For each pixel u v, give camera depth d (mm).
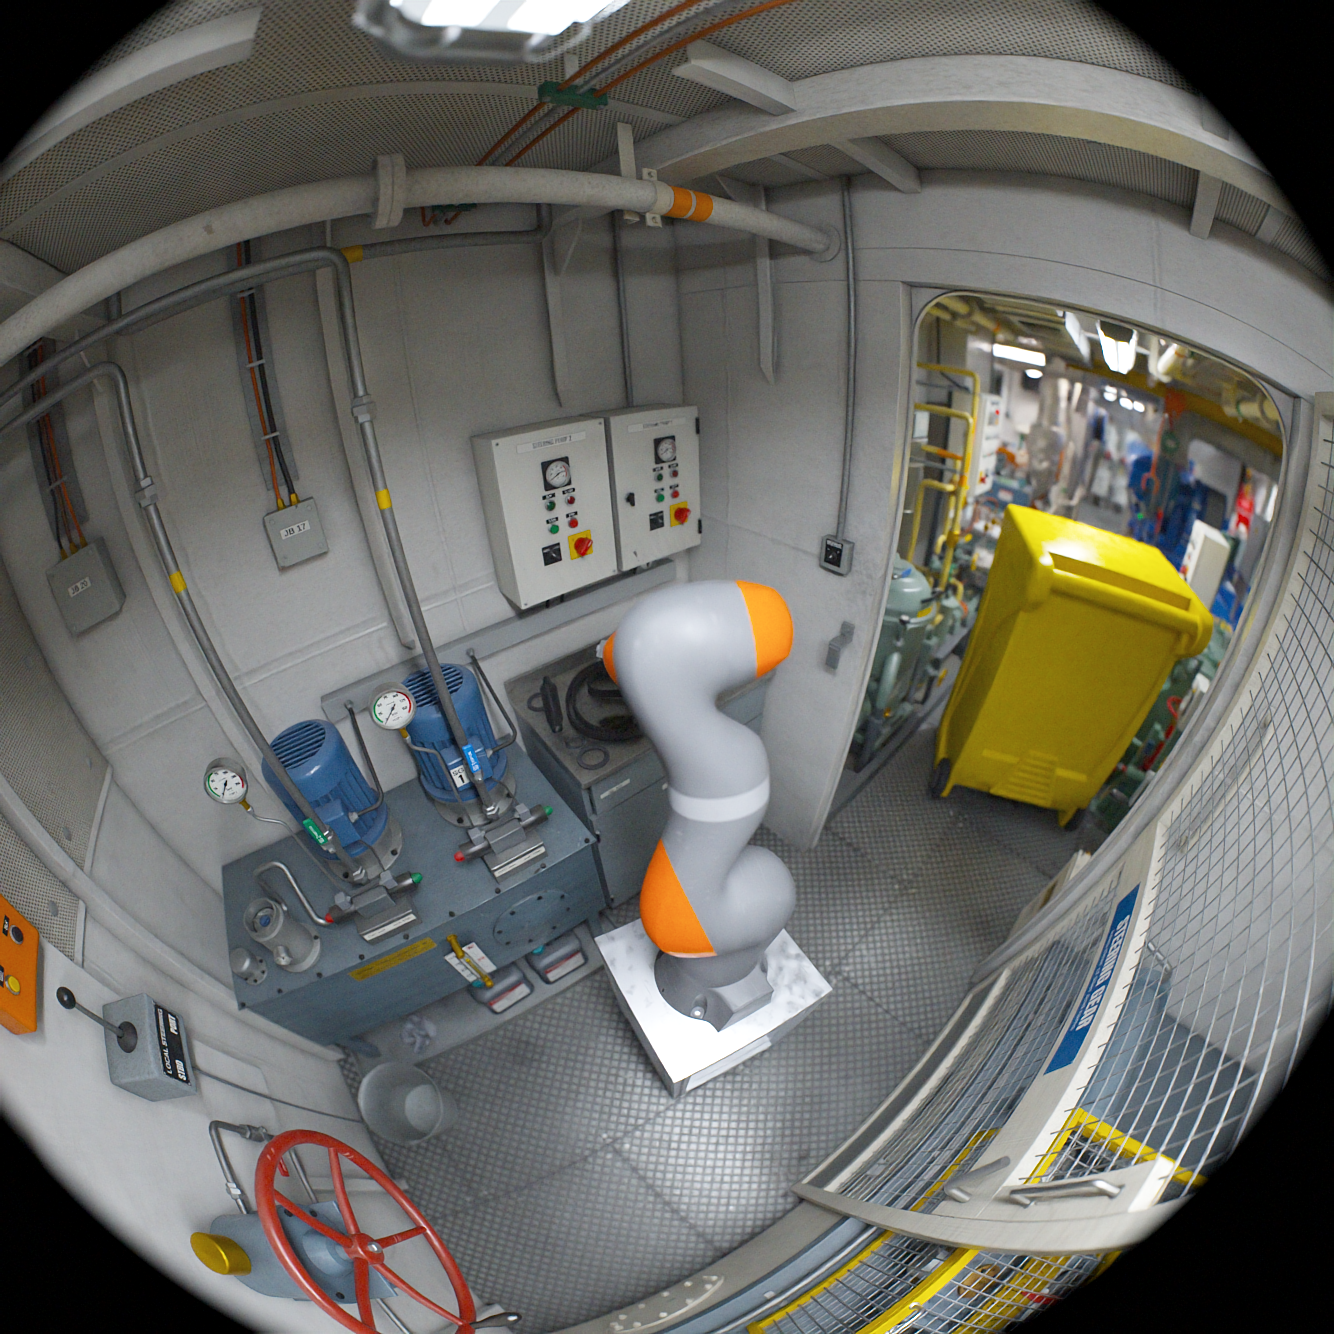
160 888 776
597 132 540
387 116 345
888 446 967
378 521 1064
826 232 794
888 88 261
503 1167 839
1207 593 1005
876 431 975
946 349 2148
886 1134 664
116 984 400
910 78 228
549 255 949
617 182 522
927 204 587
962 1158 440
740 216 661
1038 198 397
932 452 1965
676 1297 340
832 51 237
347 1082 1017
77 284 169
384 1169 744
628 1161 877
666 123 513
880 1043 1107
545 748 1400
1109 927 512
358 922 907
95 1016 229
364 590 1110
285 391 795
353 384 583
